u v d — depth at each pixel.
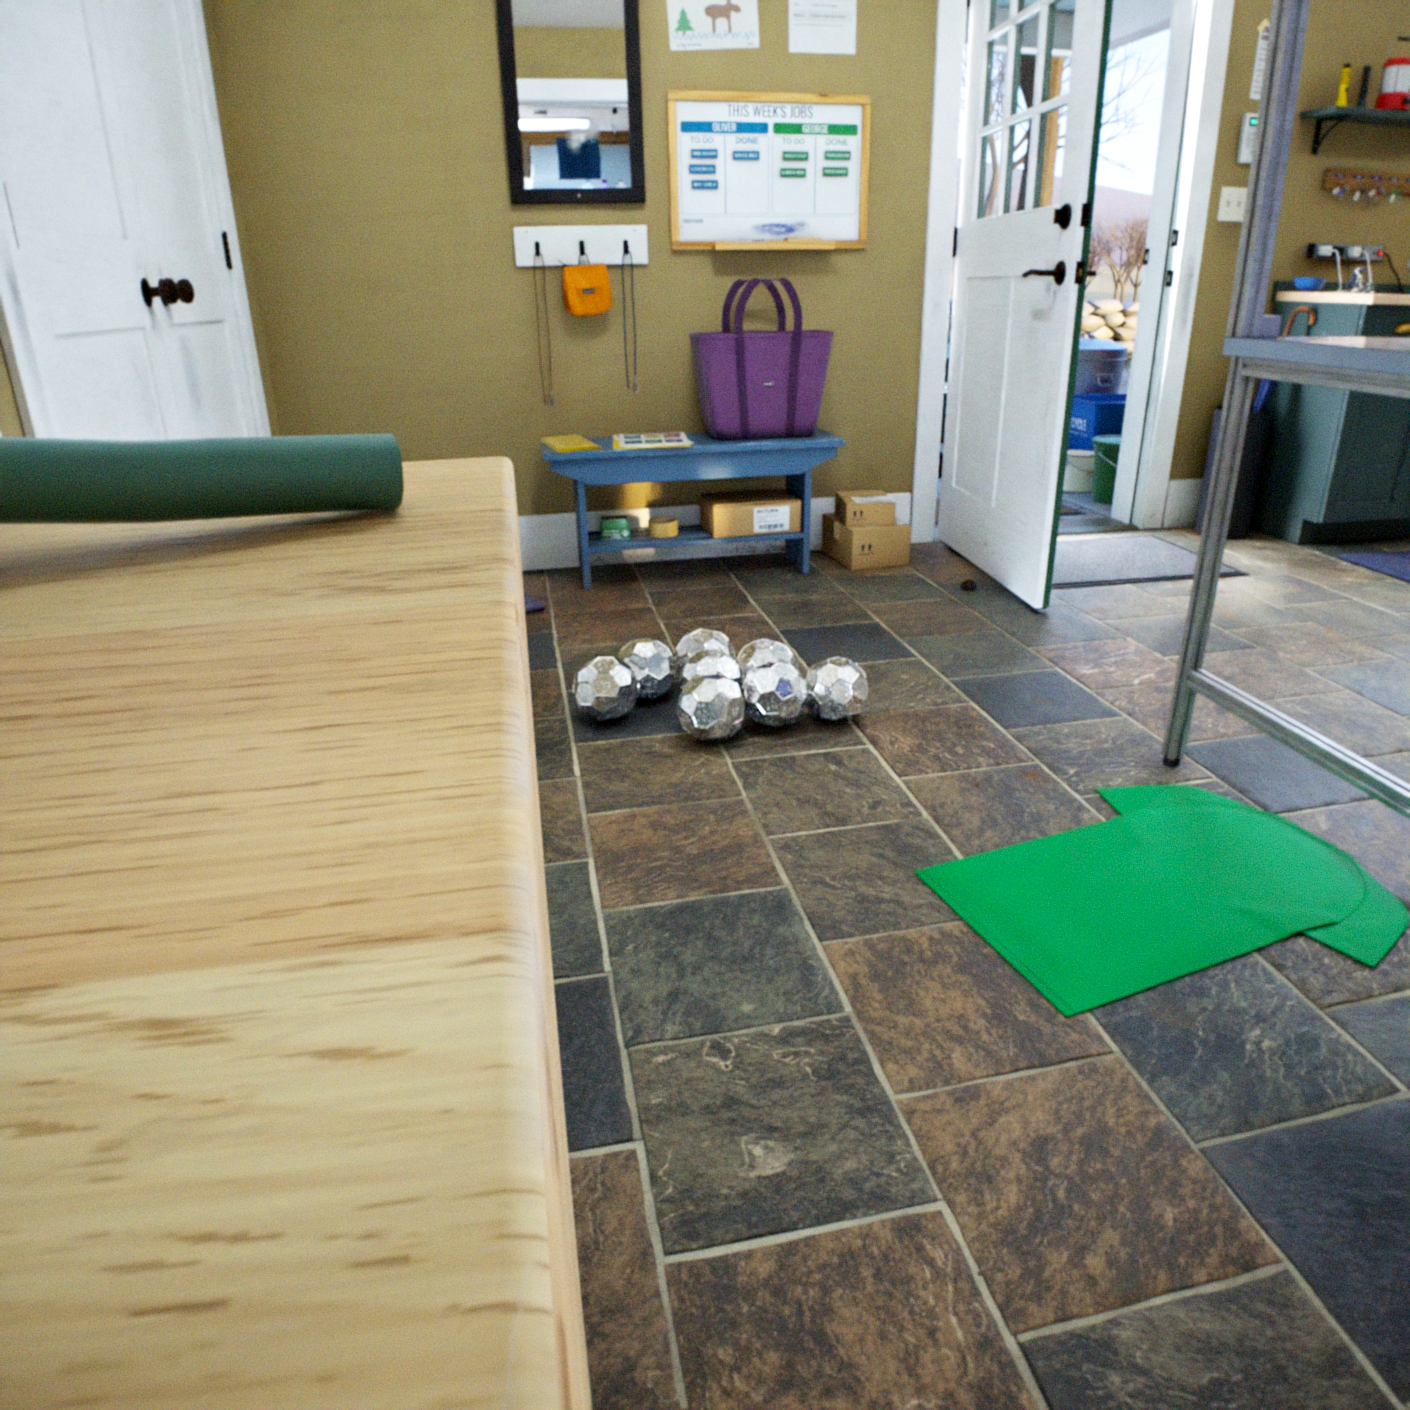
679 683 2.362
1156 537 3.627
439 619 0.179
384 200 2.825
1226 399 1.634
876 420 3.399
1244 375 1.585
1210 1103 1.110
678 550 3.424
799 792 1.838
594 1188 1.027
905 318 3.278
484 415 3.128
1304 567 3.241
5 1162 0.066
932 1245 0.954
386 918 0.093
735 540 3.143
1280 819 1.699
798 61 2.898
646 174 2.942
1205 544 1.735
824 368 3.007
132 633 0.176
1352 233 3.474
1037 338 2.683
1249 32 3.116
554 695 2.302
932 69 2.980
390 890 0.097
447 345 3.021
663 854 1.648
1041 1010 1.269
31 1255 0.059
